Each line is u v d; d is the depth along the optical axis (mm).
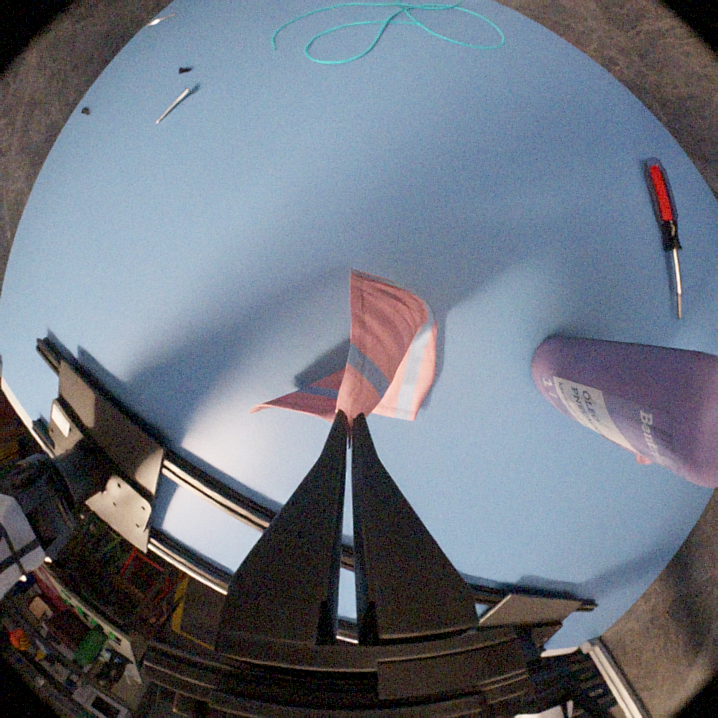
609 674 231
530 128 218
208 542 284
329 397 167
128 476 243
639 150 212
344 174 229
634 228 231
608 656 279
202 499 274
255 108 216
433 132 222
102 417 235
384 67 208
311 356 252
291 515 62
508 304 246
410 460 266
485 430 262
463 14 186
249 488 271
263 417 260
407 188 231
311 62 206
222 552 286
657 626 231
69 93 156
